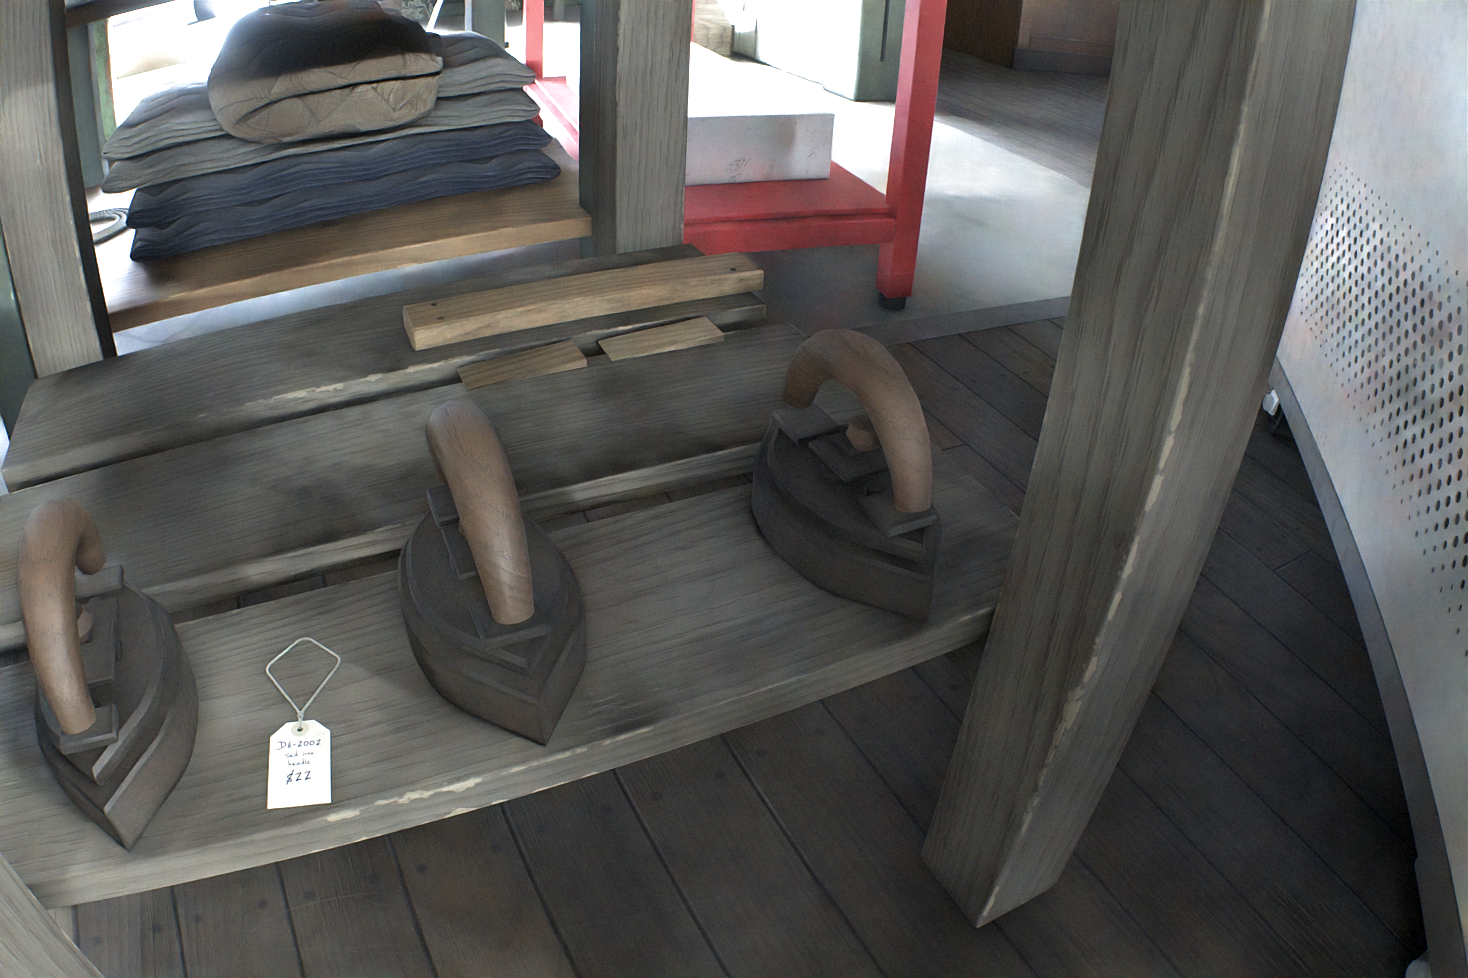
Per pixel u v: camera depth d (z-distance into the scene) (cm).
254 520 52.5
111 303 86.6
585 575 50.9
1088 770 50.8
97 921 49.4
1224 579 89.1
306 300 130.6
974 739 53.5
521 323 73.9
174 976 47.7
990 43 348.3
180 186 95.6
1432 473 59.2
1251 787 67.2
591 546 52.9
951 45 369.0
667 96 82.8
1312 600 86.8
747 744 70.2
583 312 76.0
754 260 148.1
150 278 92.0
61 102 57.3
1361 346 76.5
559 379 68.1
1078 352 39.9
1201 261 32.7
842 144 213.2
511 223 105.0
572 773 41.9
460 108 105.3
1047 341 131.3
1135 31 32.0
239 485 55.3
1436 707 52.0
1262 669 78.5
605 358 71.1
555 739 41.5
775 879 60.4
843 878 60.7
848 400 67.9
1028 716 48.5
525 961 53.7
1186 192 32.4
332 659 44.1
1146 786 67.6
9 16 49.6
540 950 54.5
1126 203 35.2
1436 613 55.0
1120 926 57.3
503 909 56.7
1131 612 42.7
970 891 57.1
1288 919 56.6
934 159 208.7
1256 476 105.7
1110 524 40.4
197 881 54.2
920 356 124.1
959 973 54.7
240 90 83.5
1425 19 61.3
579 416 64.1
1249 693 76.0
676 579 51.1
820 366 50.4
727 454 62.0
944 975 54.6
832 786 67.3
